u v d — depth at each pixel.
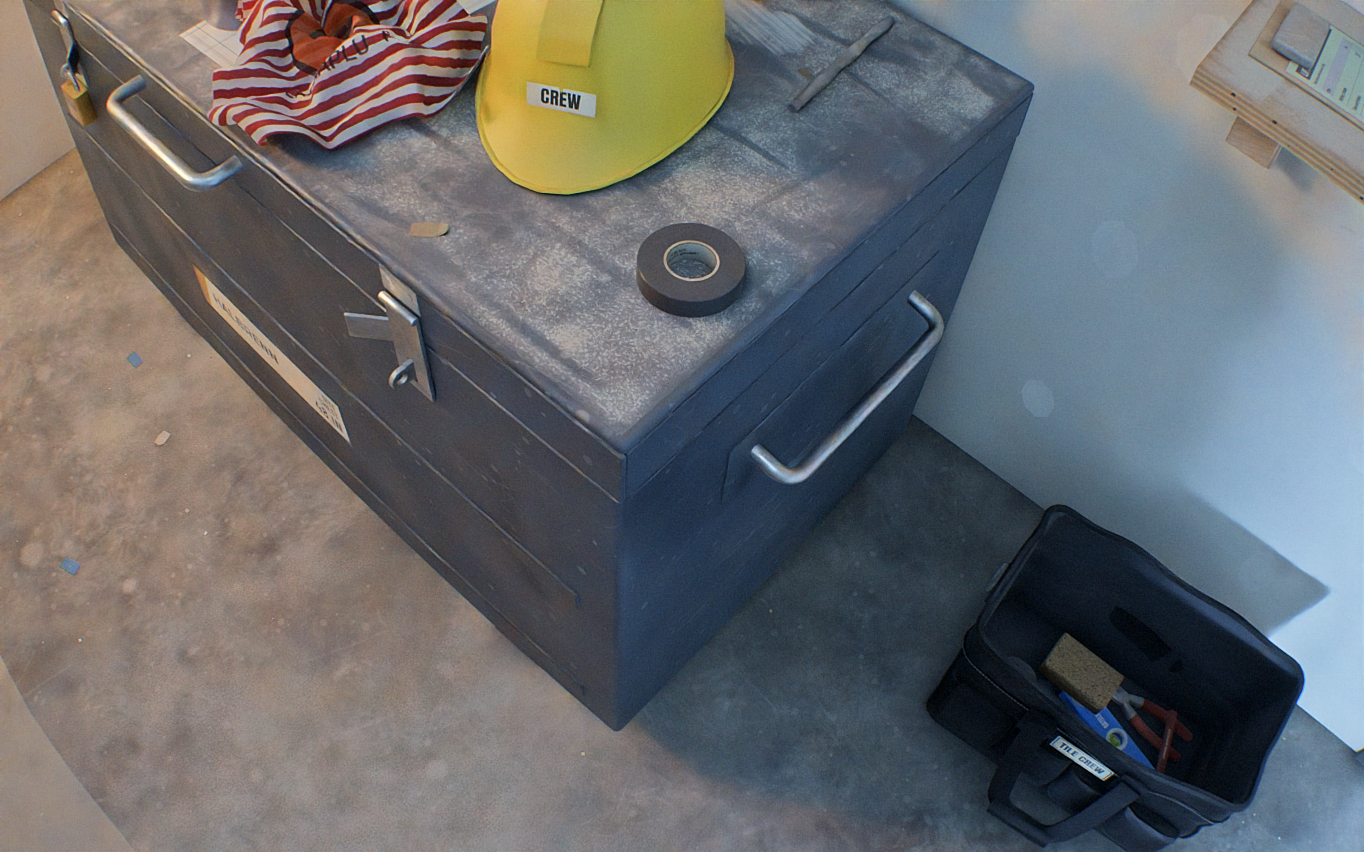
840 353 0.996
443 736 1.317
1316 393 1.075
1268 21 0.714
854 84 0.968
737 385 0.828
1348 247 0.934
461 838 1.243
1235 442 1.213
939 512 1.552
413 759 1.296
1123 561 1.264
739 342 0.783
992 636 1.435
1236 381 1.157
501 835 1.249
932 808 1.300
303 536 1.462
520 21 0.814
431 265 0.807
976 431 1.567
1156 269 1.149
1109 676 1.358
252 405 1.581
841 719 1.365
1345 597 1.208
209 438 1.542
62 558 1.404
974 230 1.142
